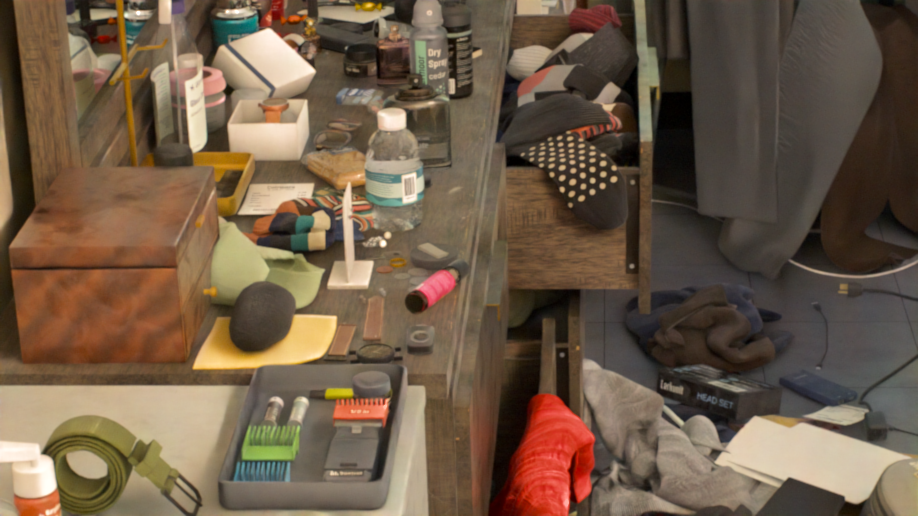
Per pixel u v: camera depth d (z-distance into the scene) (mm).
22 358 2262
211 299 2398
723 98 4591
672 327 4225
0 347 2307
